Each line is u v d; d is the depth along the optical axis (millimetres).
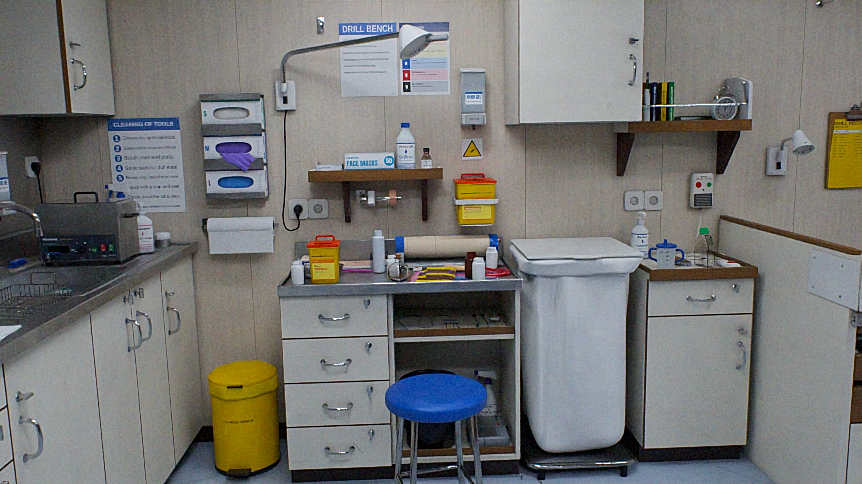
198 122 2941
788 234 2536
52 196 2962
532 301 2725
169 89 2917
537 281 2678
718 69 2997
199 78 2915
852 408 2252
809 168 3078
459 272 2786
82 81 2619
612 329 2697
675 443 2806
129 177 2960
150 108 2925
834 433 2294
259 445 2817
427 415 2158
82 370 1972
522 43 2586
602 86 2622
